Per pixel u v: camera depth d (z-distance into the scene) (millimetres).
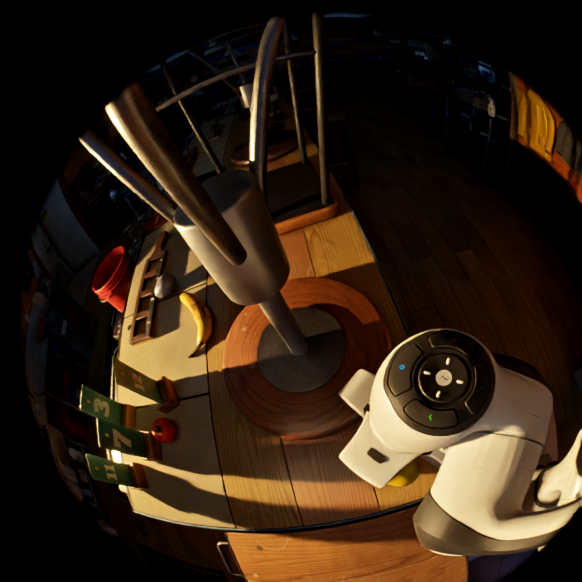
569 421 1128
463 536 118
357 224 688
